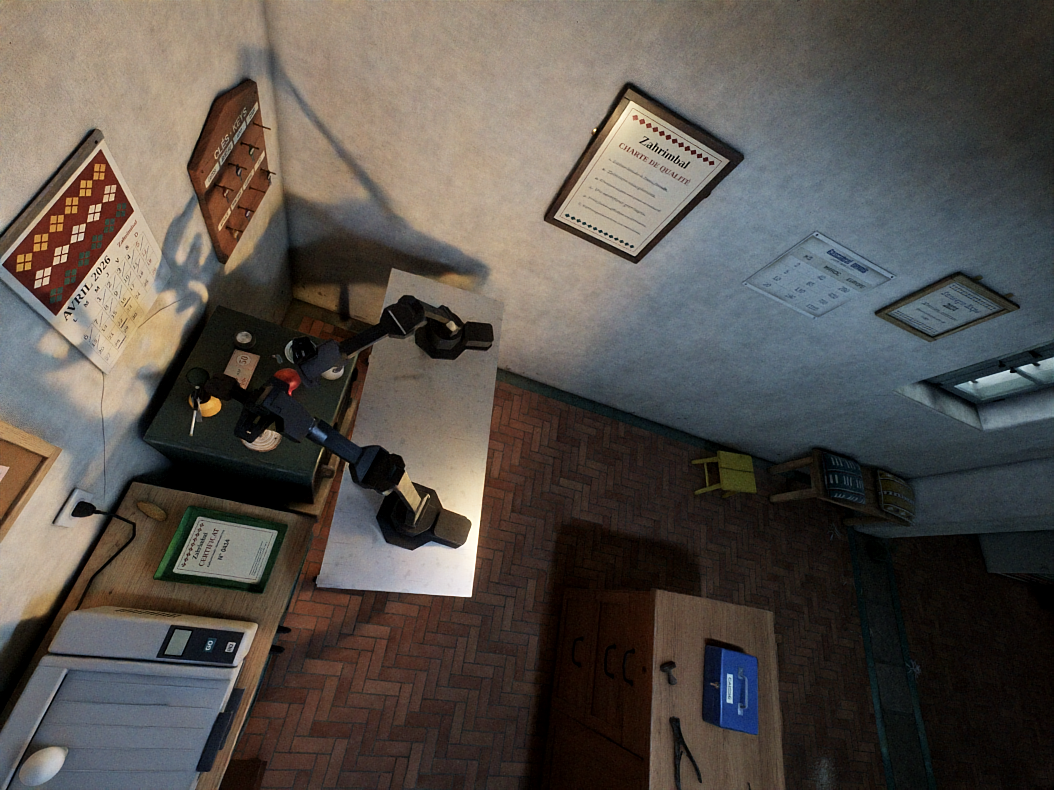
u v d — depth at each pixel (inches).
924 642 142.72
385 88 53.45
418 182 65.11
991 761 136.94
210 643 43.64
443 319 59.77
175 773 40.64
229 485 69.28
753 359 92.50
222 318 55.89
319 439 38.82
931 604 150.23
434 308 57.63
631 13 43.45
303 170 66.25
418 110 55.28
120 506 50.37
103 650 40.82
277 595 53.38
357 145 61.06
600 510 111.04
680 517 120.24
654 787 59.13
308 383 52.31
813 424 114.28
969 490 123.31
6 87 24.83
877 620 137.57
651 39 45.08
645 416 125.13
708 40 44.49
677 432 129.75
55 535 42.12
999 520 116.71
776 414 112.42
